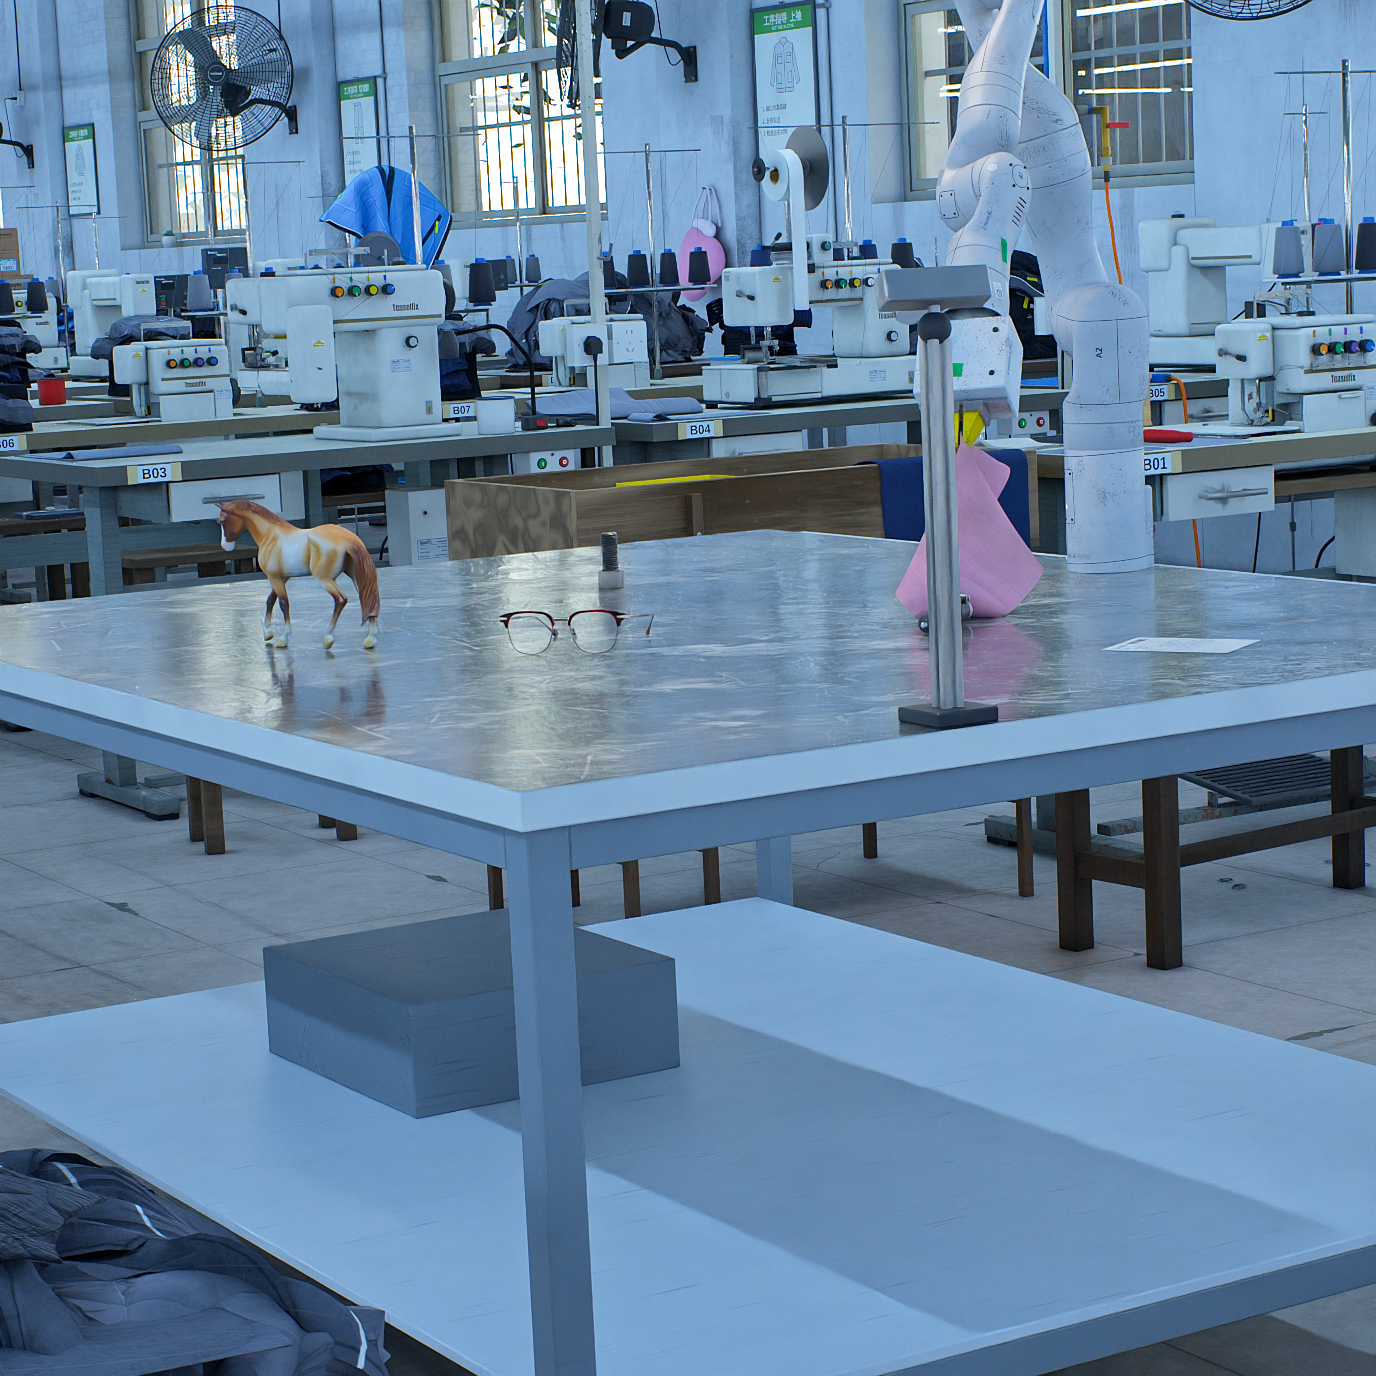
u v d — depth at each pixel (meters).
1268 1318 3.382
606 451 7.272
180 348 8.443
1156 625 3.215
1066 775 2.680
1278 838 5.262
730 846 6.172
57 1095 3.617
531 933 2.431
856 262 7.748
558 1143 2.459
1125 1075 3.490
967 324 3.394
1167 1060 3.544
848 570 3.886
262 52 15.869
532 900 2.427
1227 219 10.368
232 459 6.679
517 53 14.634
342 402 7.153
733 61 12.618
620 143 13.631
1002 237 3.448
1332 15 9.678
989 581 3.325
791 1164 3.213
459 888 5.885
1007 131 3.513
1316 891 5.510
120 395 10.176
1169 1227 2.955
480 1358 2.690
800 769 2.530
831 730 2.627
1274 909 5.382
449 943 3.728
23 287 13.204
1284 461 5.716
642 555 4.197
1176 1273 2.824
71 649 3.443
